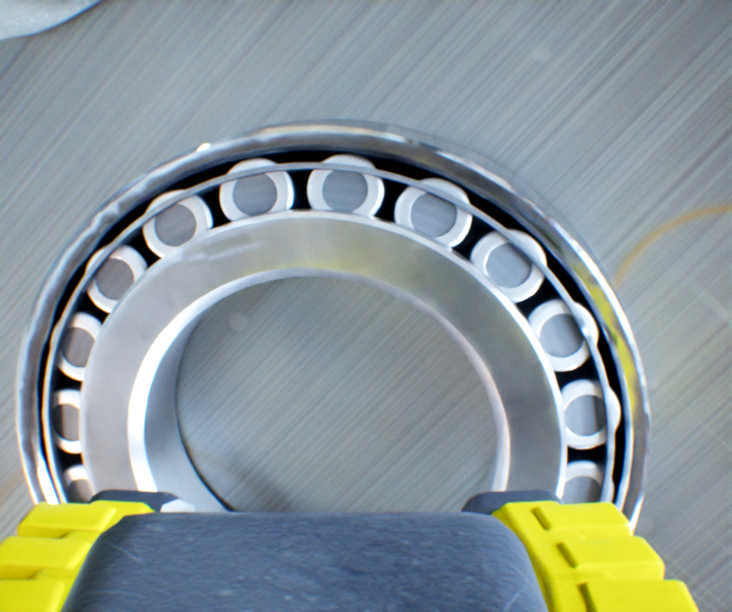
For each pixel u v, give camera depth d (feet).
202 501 0.714
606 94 0.650
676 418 0.688
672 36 0.637
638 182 0.659
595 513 0.475
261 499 0.738
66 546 0.439
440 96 0.663
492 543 0.191
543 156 0.663
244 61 0.674
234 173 0.623
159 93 0.685
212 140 0.688
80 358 0.665
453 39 0.655
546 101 0.656
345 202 0.621
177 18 0.673
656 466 0.697
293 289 0.702
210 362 0.721
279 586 0.174
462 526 0.196
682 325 0.675
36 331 0.664
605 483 0.635
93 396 0.652
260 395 0.722
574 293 0.640
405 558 0.184
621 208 0.664
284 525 0.196
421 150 0.609
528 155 0.664
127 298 0.635
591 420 0.633
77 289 0.651
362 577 0.177
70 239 0.650
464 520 0.199
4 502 0.766
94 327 0.657
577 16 0.642
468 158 0.620
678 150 0.652
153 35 0.678
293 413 0.721
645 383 0.624
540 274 0.618
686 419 0.688
